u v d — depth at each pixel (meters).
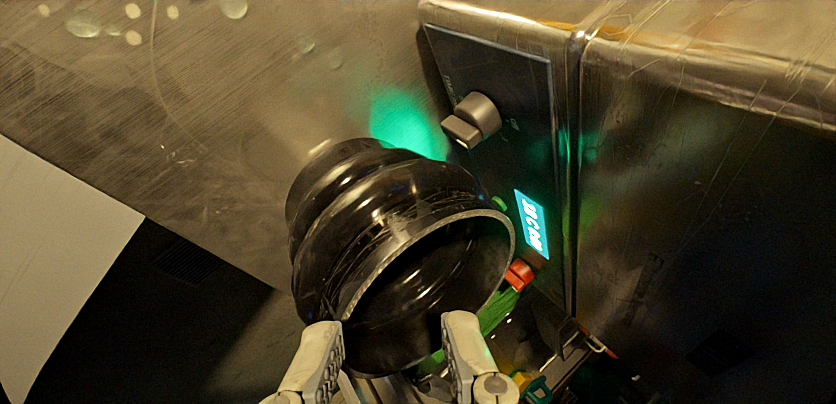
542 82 0.144
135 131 0.159
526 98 0.161
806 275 0.107
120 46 0.141
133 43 0.143
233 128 0.183
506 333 0.684
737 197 0.108
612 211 0.170
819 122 0.078
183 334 1.294
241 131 0.186
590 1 0.127
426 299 0.258
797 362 0.135
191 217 0.194
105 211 0.295
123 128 0.155
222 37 0.159
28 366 0.323
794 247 0.104
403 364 0.209
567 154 0.169
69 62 0.135
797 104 0.080
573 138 0.158
